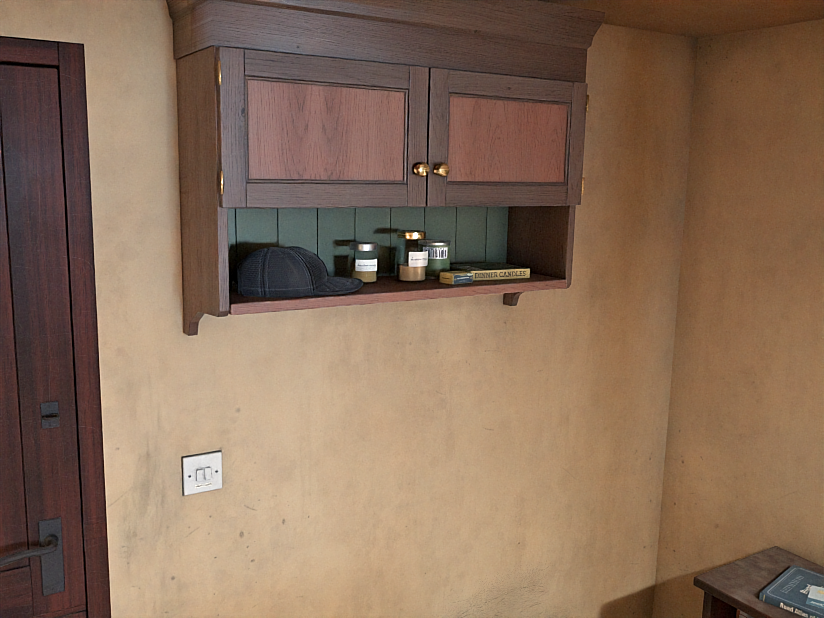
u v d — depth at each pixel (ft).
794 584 6.495
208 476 5.690
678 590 8.419
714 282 7.758
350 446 6.341
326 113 4.908
